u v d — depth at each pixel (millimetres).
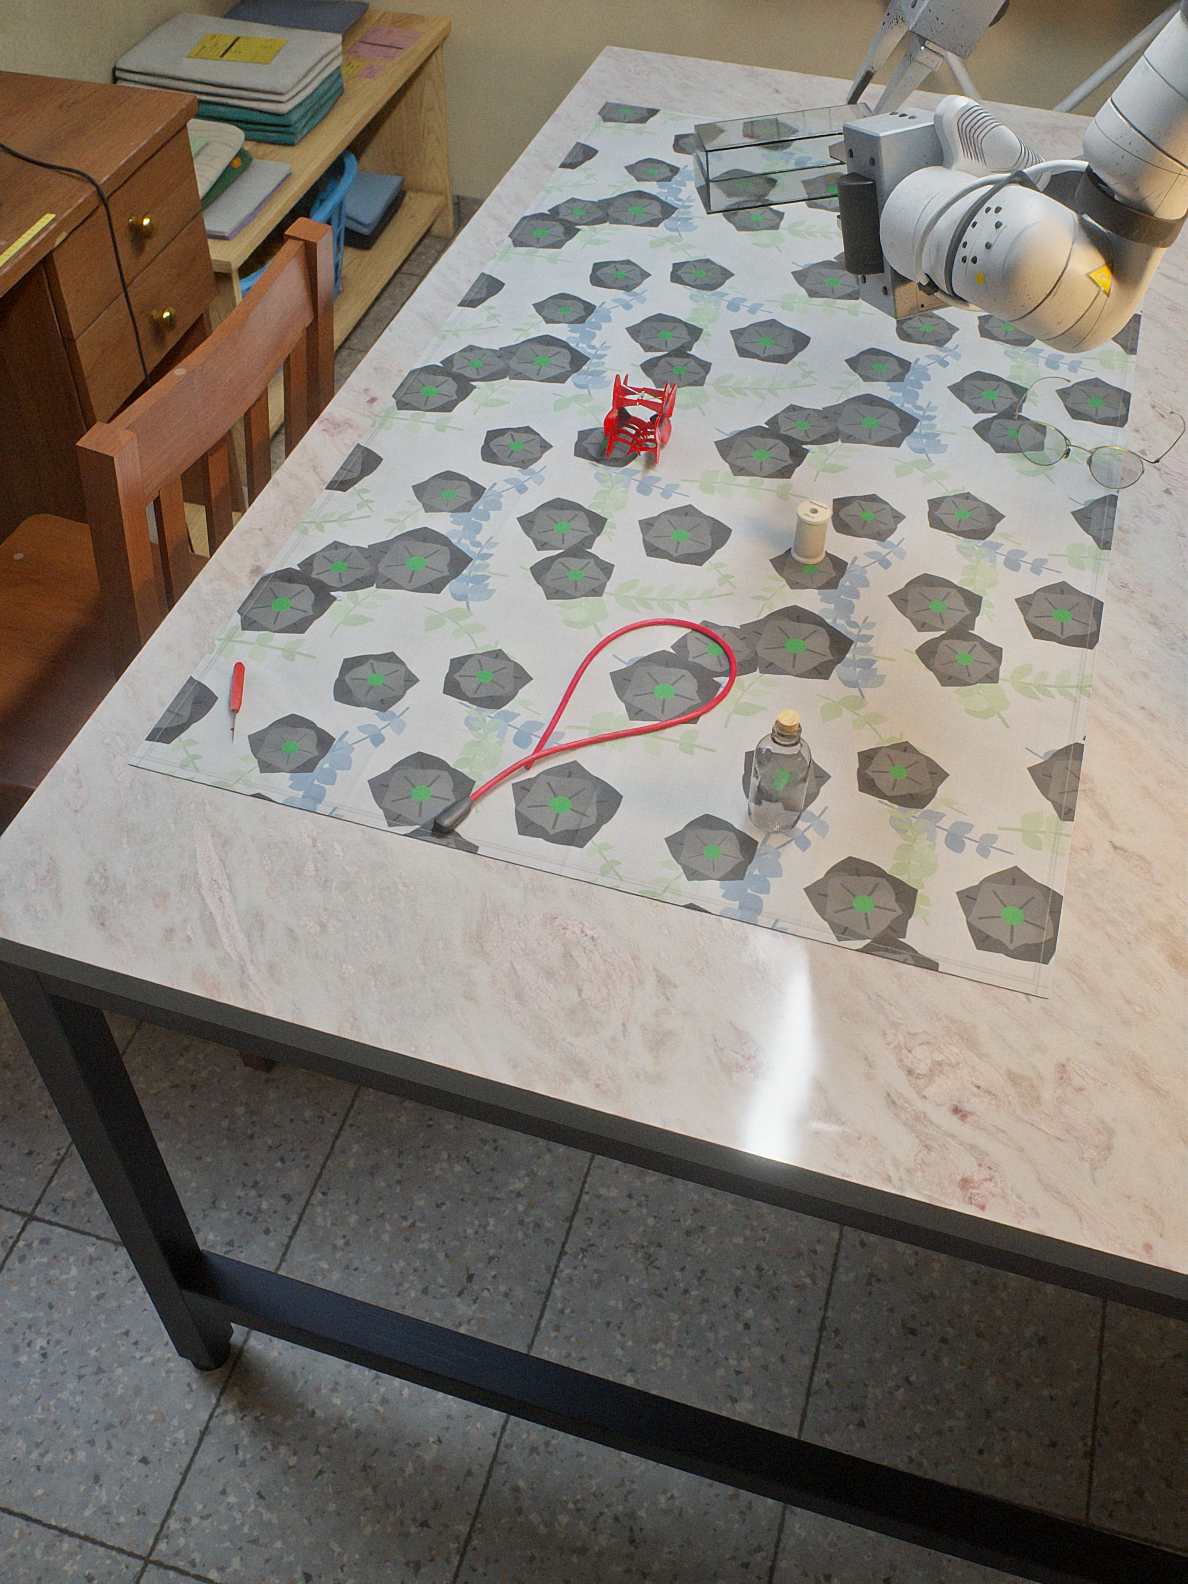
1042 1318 1682
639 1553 1515
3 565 1831
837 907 1055
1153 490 1380
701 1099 954
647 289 1600
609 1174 1797
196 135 2431
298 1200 1769
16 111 1969
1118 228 829
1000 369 1507
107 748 1150
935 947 1033
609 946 1032
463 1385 1411
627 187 1752
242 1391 1619
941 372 1502
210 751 1147
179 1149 1811
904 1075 967
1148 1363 1648
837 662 1220
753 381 1486
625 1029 988
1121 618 1261
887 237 1008
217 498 1412
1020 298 853
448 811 1095
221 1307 1464
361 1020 990
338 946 1030
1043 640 1240
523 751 1151
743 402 1462
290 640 1230
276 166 2488
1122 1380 1635
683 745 1157
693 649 1228
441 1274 1711
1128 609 1269
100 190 1830
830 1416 1609
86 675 1704
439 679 1202
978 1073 968
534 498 1358
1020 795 1126
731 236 1678
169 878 1067
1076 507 1359
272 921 1043
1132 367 1514
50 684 1694
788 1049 979
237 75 2518
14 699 1678
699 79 1957
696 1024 991
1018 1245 912
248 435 1439
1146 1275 893
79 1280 1699
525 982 1012
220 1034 1054
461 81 3069
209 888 1061
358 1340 1433
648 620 1243
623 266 1631
